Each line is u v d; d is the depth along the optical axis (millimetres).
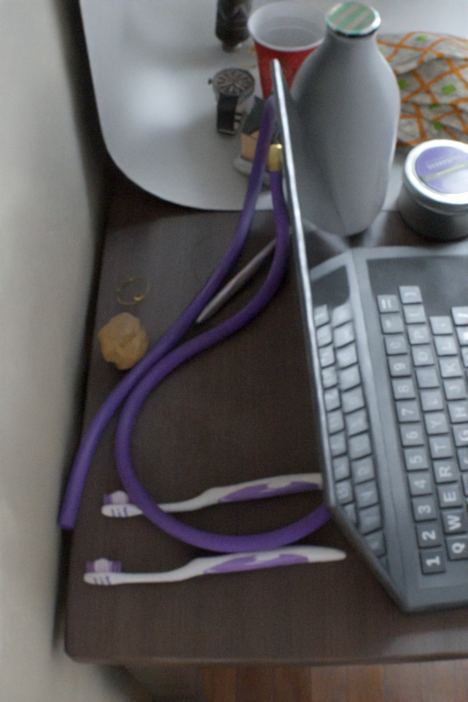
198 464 670
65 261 675
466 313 727
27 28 535
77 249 721
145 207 814
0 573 481
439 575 603
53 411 632
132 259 779
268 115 755
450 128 847
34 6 549
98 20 686
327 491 413
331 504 409
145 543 633
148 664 595
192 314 733
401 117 854
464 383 691
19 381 539
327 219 635
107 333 695
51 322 629
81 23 707
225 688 1266
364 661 590
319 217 593
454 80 838
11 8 494
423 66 856
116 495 642
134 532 638
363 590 614
